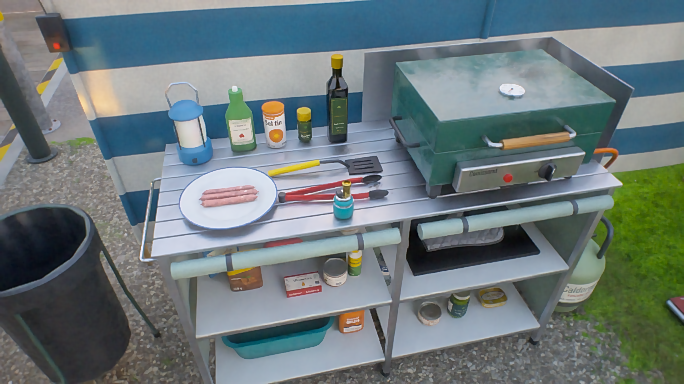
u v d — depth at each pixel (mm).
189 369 1668
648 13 1795
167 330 1795
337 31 1564
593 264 1723
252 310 1335
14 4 4933
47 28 1330
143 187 1797
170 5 1412
